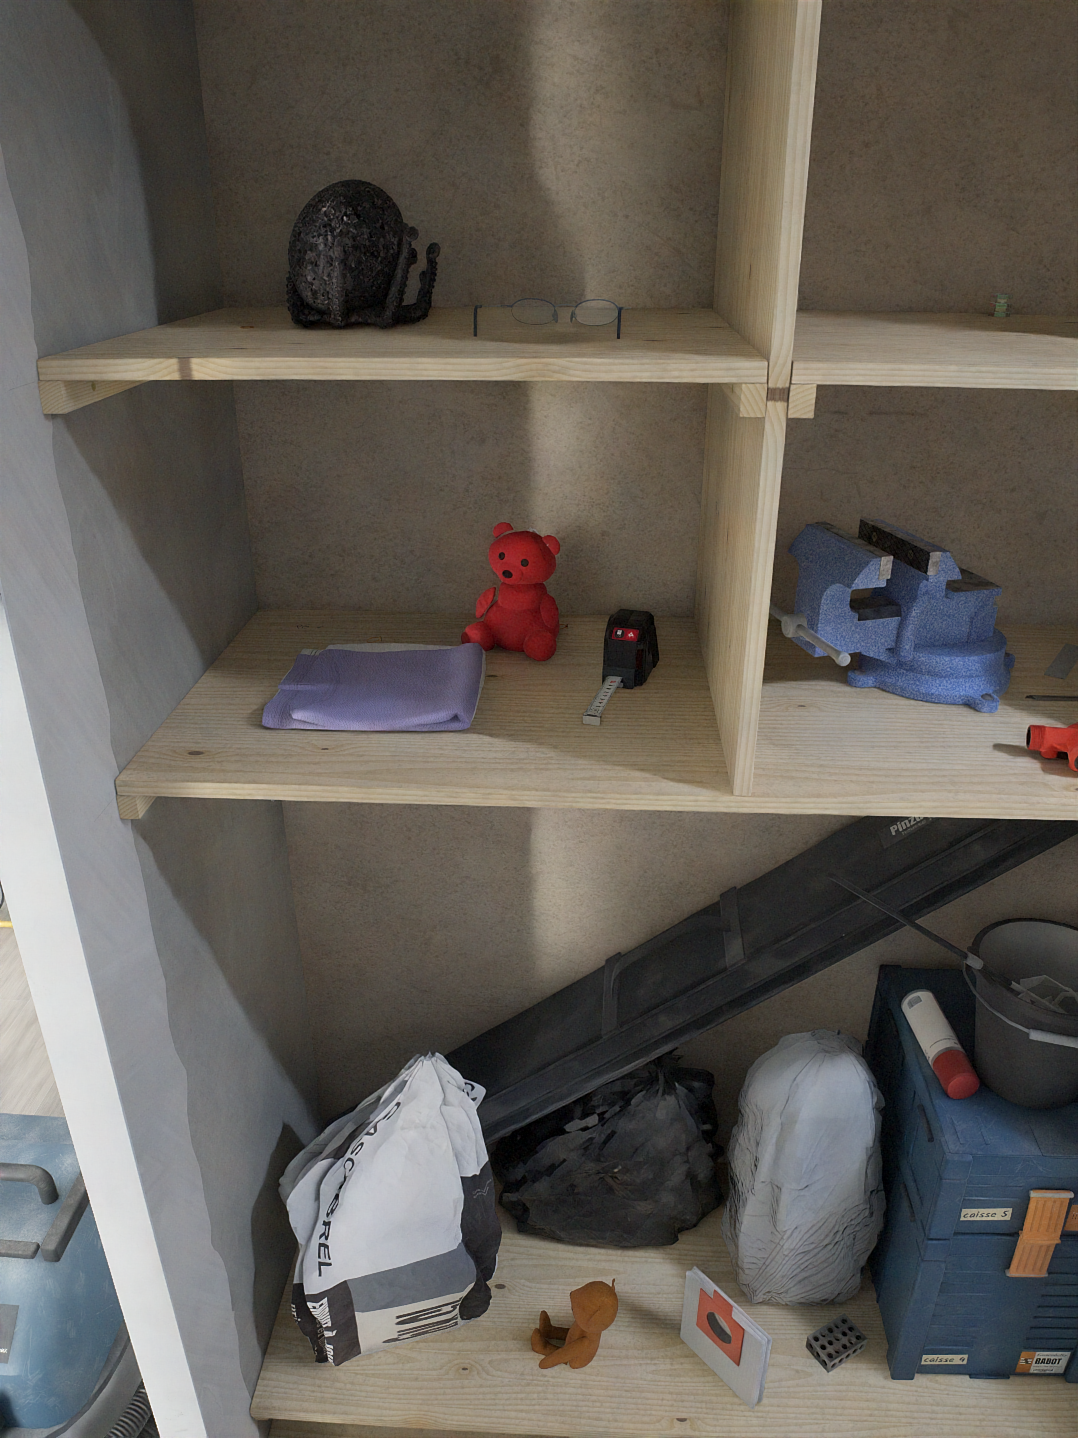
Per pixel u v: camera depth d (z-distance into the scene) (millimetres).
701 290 1295
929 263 1267
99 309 995
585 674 1292
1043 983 1413
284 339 987
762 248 900
